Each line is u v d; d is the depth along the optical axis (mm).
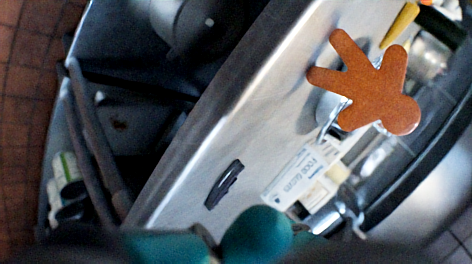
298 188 564
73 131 557
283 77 206
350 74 202
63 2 614
